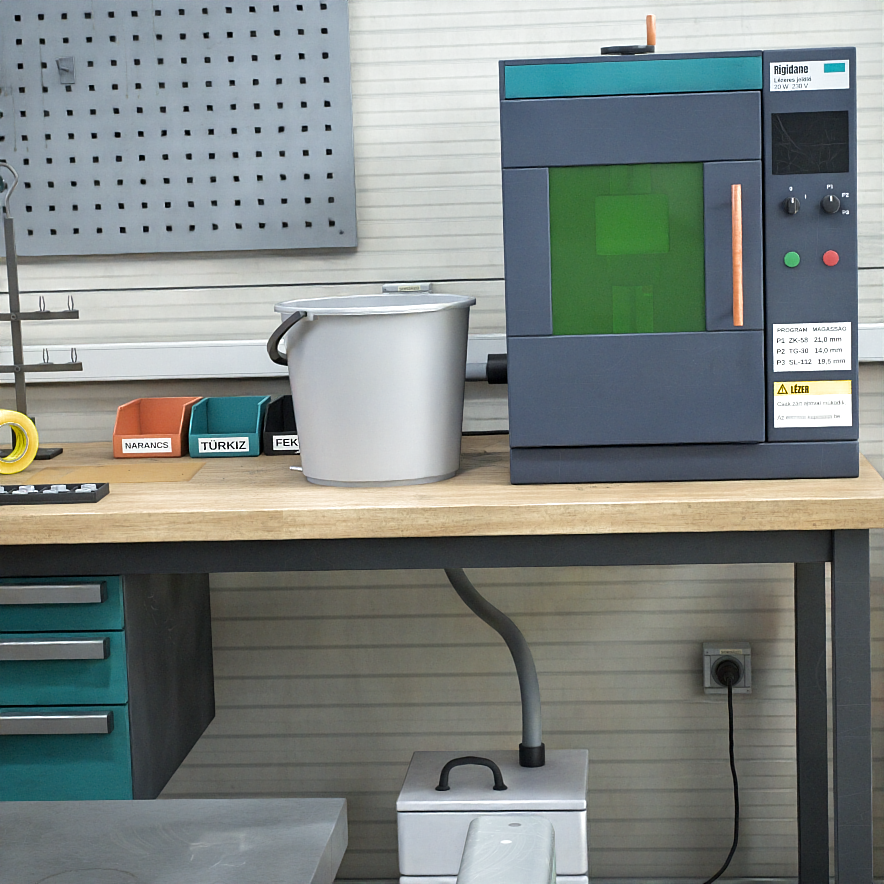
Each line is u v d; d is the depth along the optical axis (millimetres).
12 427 3212
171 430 3464
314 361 2930
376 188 3521
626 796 3619
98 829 1726
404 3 3478
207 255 3557
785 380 2871
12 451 3385
